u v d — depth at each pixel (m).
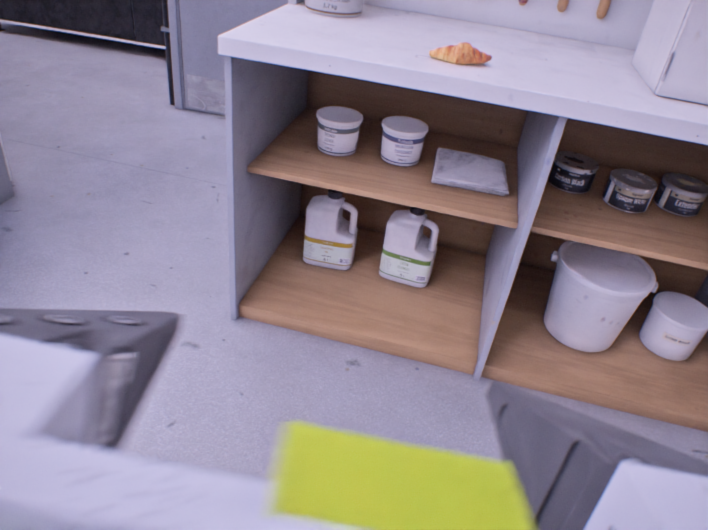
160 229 2.062
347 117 1.586
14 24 4.158
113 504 0.061
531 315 1.792
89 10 3.643
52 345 0.091
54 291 1.716
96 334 0.108
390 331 1.656
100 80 3.316
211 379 1.494
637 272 1.600
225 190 2.358
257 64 1.406
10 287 1.708
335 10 1.465
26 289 1.709
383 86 1.815
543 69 1.258
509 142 1.815
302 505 0.054
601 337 1.625
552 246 1.979
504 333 1.704
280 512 0.053
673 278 1.932
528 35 1.564
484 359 1.544
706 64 1.121
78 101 3.008
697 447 1.473
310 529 0.052
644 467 0.094
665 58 1.161
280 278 1.812
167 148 2.636
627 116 1.084
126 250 1.932
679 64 1.134
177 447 1.310
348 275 1.866
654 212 1.533
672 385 1.590
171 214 2.156
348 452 0.063
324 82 1.856
